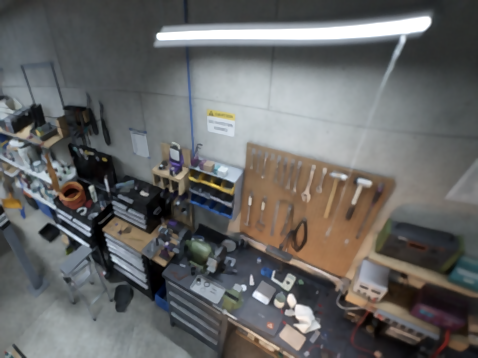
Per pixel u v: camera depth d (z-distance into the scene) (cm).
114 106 285.9
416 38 107.6
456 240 125.7
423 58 109.1
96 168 354.4
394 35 111.3
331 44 128.2
